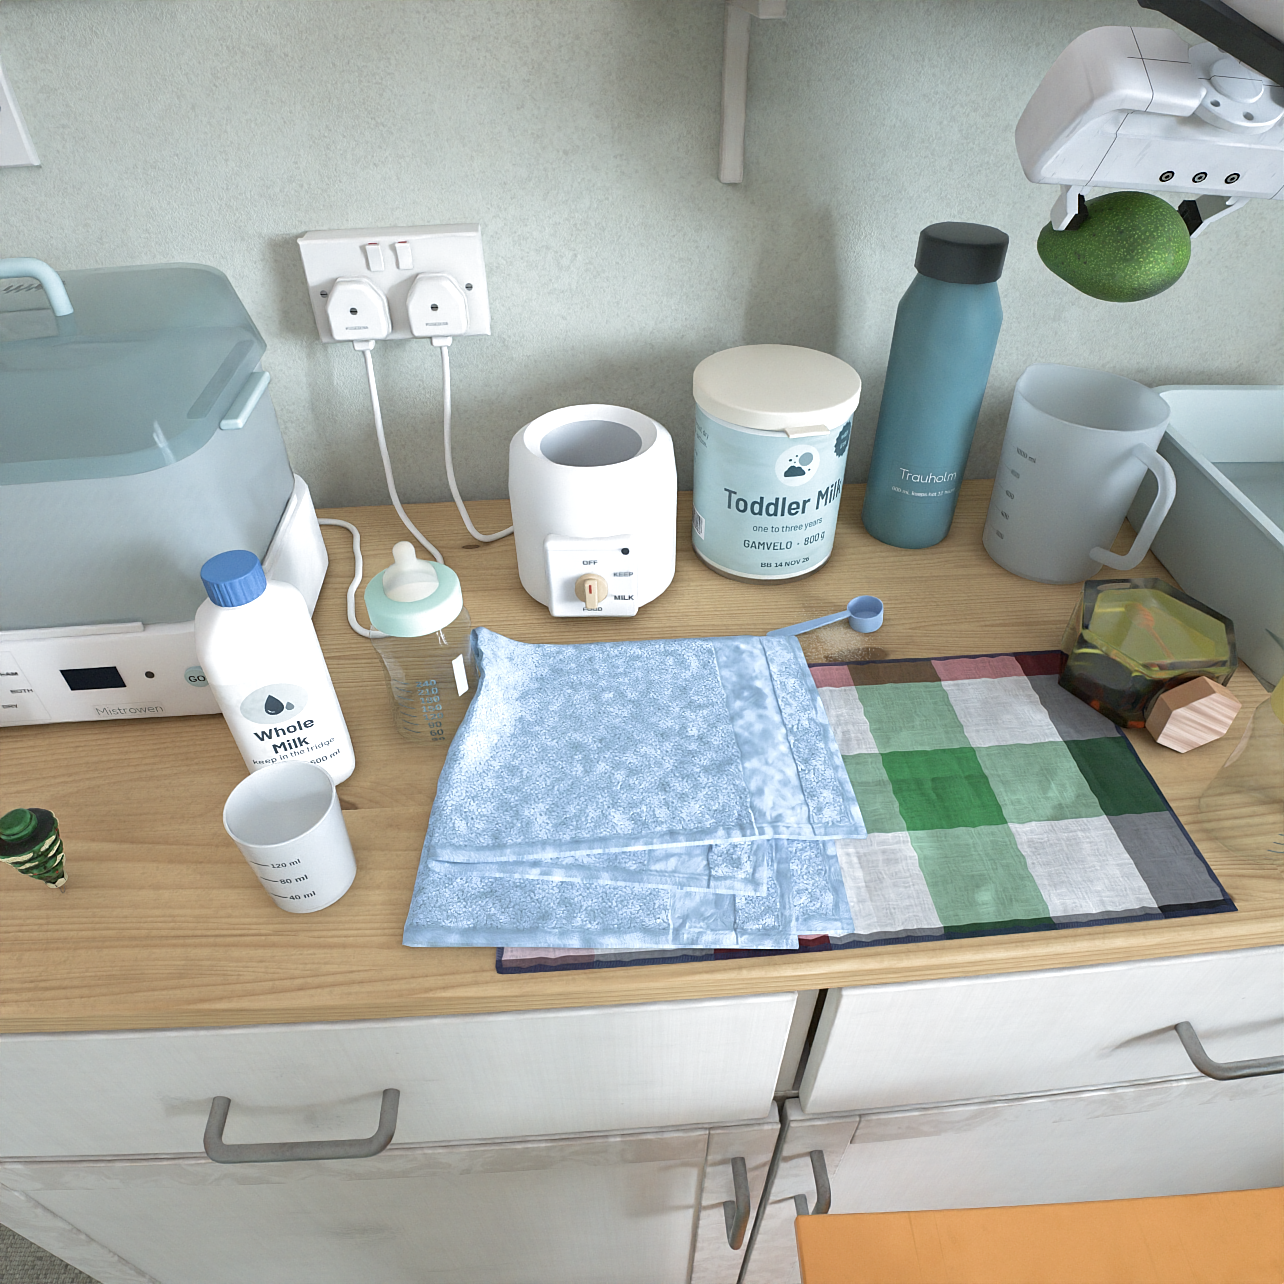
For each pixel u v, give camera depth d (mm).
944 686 647
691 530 810
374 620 546
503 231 719
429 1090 549
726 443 672
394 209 701
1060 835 543
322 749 555
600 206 711
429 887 512
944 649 680
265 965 482
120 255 706
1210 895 507
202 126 650
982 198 725
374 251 686
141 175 668
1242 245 762
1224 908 500
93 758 602
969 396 688
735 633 698
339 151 670
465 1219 730
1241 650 659
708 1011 501
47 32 599
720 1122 625
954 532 804
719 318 780
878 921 499
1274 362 840
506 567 769
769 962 482
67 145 649
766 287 765
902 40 645
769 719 603
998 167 709
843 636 693
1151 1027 568
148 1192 651
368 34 620
